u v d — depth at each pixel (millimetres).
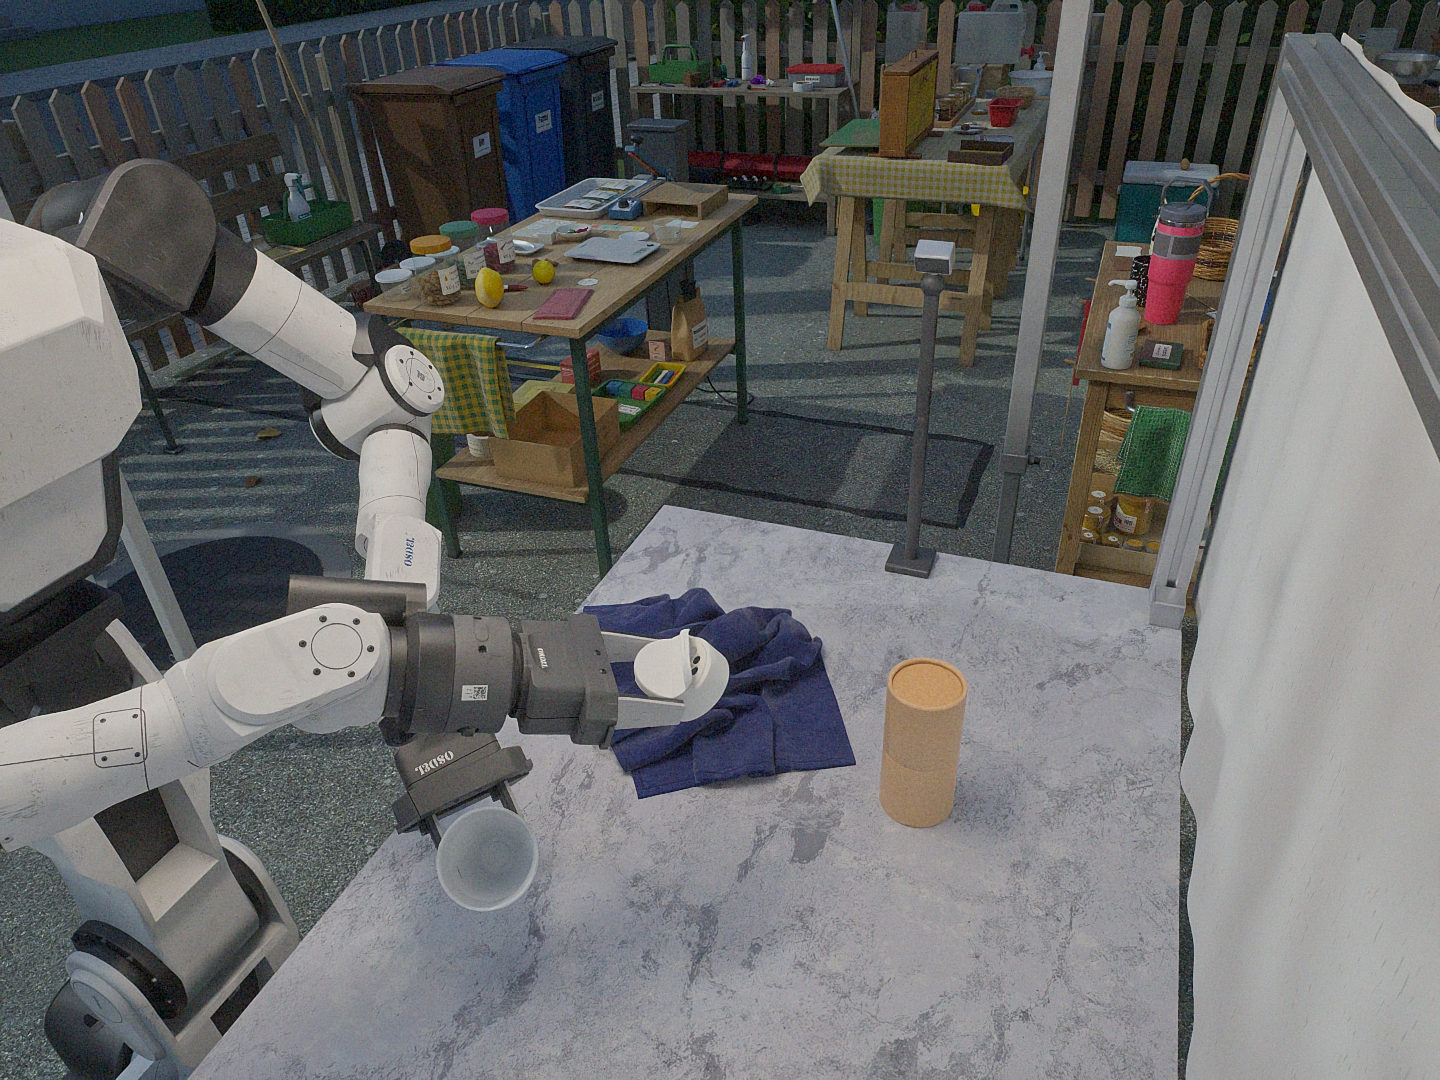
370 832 2031
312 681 641
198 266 863
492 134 4804
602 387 3041
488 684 707
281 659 638
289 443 3526
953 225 4760
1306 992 534
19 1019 1712
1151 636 1223
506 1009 840
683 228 2868
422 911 924
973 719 1112
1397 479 549
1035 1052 794
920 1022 818
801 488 3137
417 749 864
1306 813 590
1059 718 1109
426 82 4418
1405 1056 411
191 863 1073
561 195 3143
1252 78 4779
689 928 899
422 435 1059
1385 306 431
